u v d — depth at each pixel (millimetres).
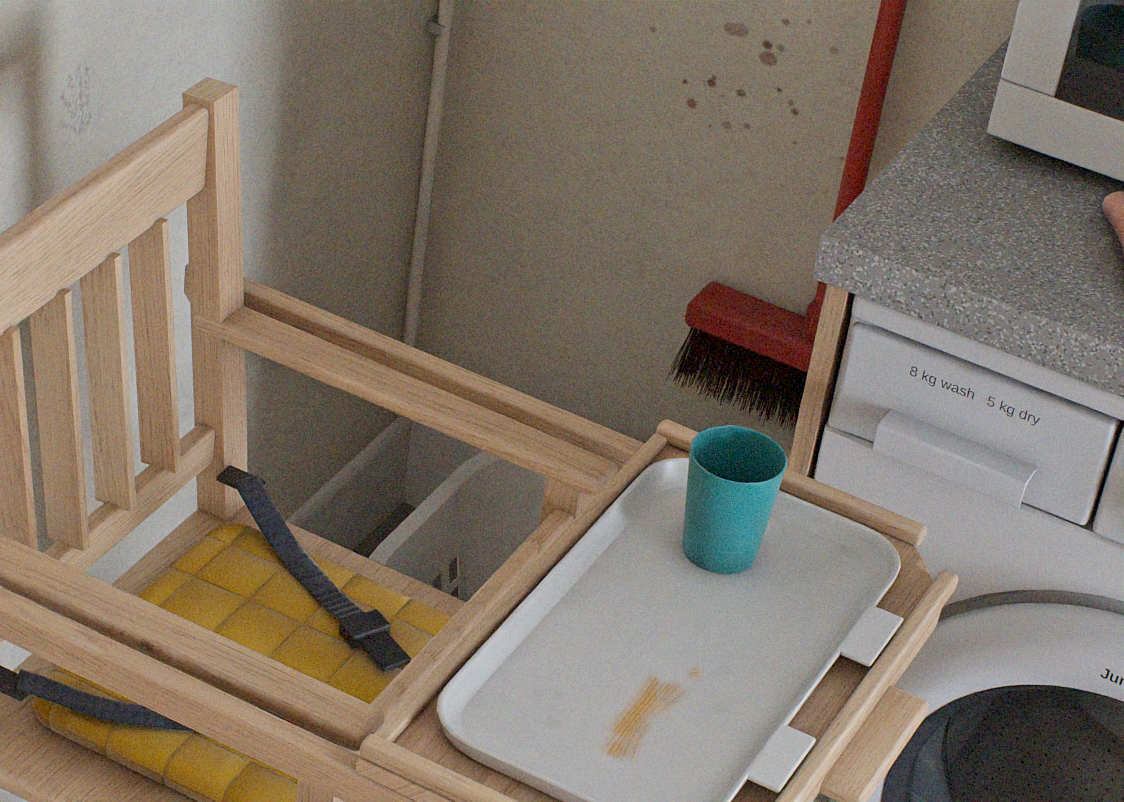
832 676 1934
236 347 2244
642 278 2983
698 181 2891
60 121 2325
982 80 2323
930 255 2097
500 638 1902
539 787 1800
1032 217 2158
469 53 2951
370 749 1803
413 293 3068
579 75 2898
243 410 2284
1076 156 2195
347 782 1829
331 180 2823
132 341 2576
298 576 2217
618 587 1976
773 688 1910
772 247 2886
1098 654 2157
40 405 2073
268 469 2948
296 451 2994
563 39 2887
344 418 3076
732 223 2895
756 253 2899
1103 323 2050
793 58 2769
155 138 2066
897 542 2063
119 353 2095
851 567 2026
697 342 2916
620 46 2858
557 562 1992
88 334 2101
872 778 1860
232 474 2279
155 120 2464
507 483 2968
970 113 2277
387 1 2786
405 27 2845
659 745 1851
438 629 2194
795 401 2888
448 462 3221
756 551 2004
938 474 2164
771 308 2898
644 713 1874
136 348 2170
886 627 1954
